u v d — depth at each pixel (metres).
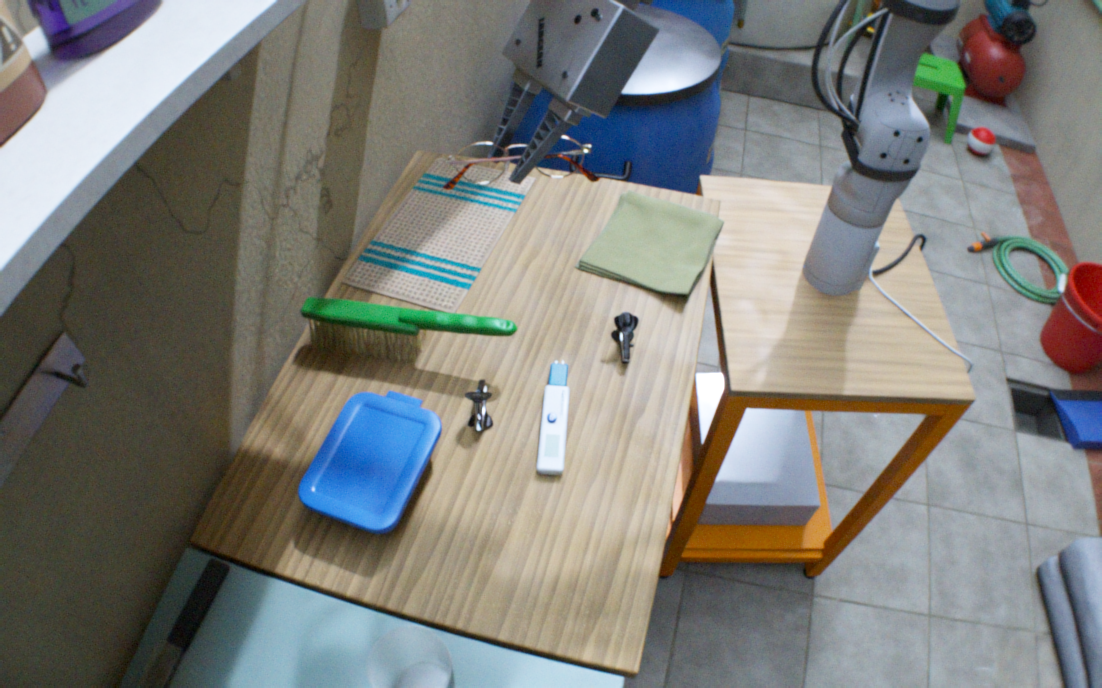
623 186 1.101
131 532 0.640
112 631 0.623
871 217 0.903
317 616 0.684
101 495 0.588
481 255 0.997
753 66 2.629
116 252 0.554
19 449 0.475
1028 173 2.526
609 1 0.500
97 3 0.344
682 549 1.381
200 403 0.730
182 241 0.643
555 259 0.997
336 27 0.821
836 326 0.997
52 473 0.520
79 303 0.522
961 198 2.389
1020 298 2.080
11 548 0.480
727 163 2.444
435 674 0.652
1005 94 2.667
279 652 0.658
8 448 0.463
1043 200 2.419
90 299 0.534
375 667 0.654
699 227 1.020
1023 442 1.741
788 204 1.163
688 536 1.326
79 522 0.561
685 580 1.527
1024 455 1.715
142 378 0.624
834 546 1.359
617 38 0.510
